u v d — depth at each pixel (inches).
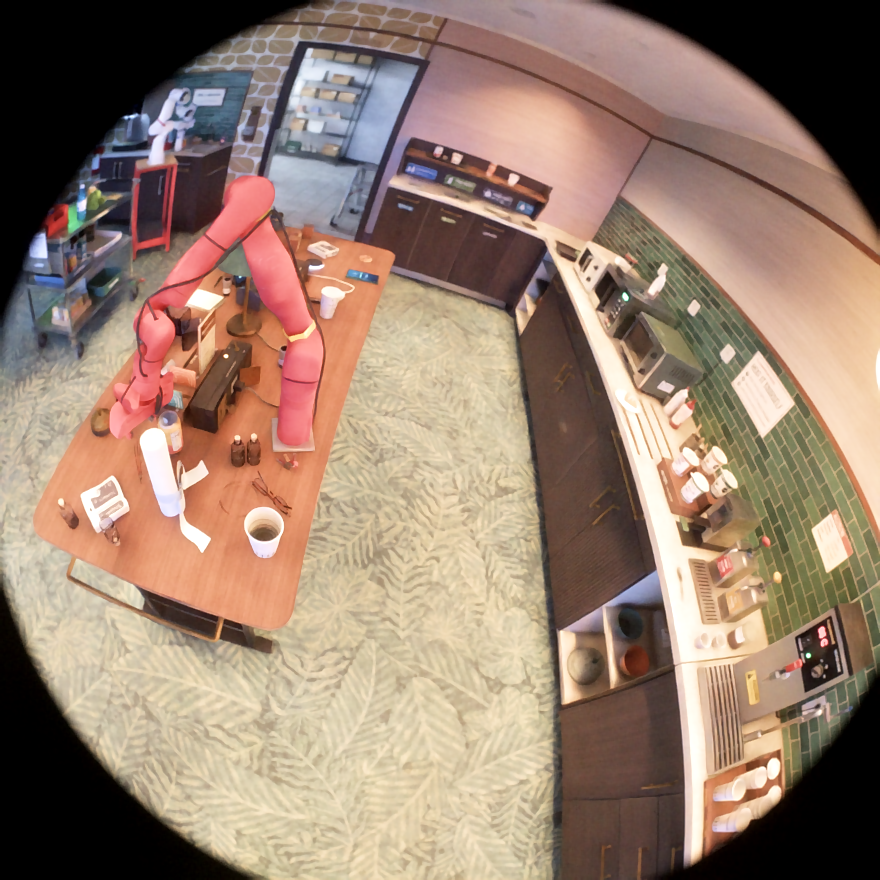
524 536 95.75
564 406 100.63
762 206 67.94
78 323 70.99
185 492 36.73
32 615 40.01
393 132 124.62
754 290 71.95
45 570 46.54
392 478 92.81
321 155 243.66
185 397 42.07
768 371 66.29
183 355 47.11
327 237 80.57
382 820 47.15
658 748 42.43
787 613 50.06
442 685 67.46
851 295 45.77
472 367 129.77
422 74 105.92
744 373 72.89
